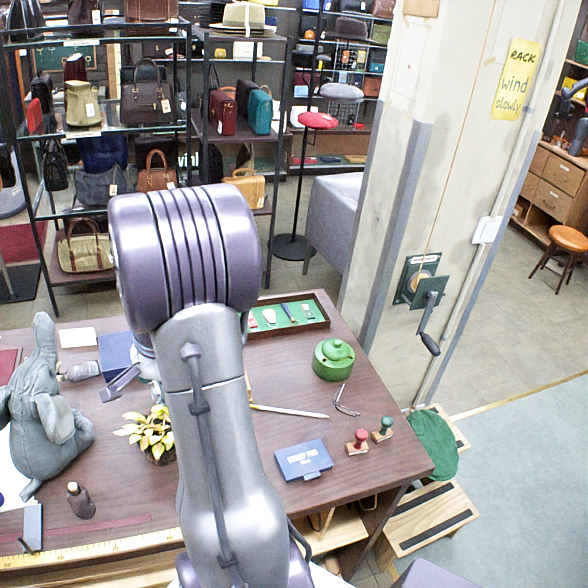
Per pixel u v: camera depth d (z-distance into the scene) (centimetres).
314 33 372.4
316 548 112.4
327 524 107.0
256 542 27.6
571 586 146.2
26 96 356.6
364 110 455.7
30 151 387.3
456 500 154.9
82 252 231.8
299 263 314.3
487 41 86.2
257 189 245.4
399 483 88.3
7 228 313.2
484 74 91.1
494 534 165.9
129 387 99.0
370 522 114.6
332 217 248.8
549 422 217.2
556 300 312.2
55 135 186.4
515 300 306.1
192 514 28.1
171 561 85.7
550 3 84.3
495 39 86.4
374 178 116.3
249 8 189.7
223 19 195.6
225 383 27.1
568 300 314.2
